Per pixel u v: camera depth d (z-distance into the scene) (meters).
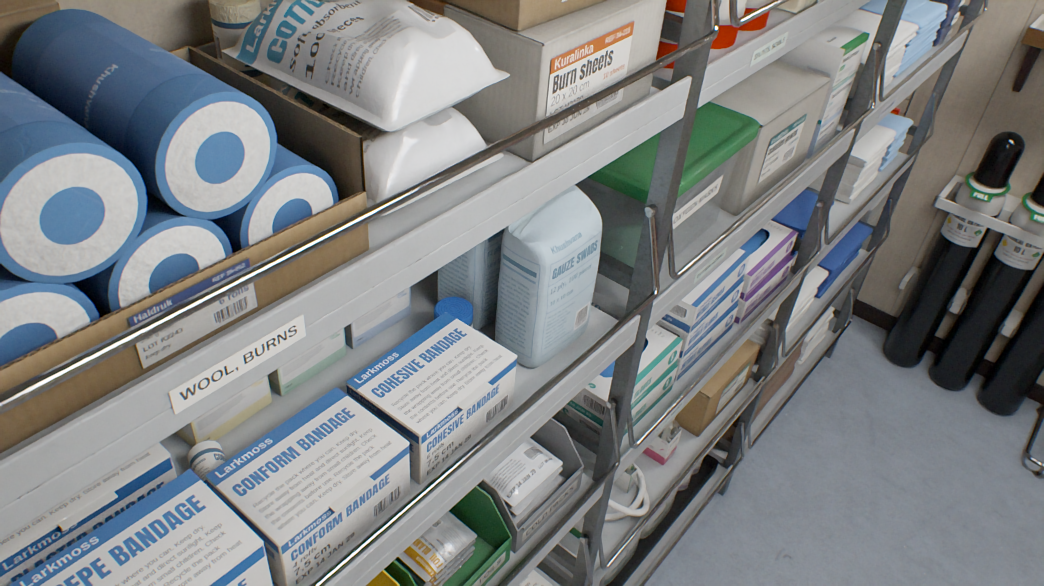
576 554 1.772
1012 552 2.463
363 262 0.636
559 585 1.711
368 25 0.706
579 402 1.484
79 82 0.564
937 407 2.927
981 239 2.705
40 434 0.519
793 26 1.161
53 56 0.583
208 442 0.948
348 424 0.916
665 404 1.625
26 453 0.472
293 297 0.597
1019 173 2.684
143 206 0.528
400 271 0.680
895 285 3.142
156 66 0.556
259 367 0.595
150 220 0.547
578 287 1.104
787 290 1.940
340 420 0.920
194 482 0.811
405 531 0.904
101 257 0.520
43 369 0.501
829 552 2.411
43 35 0.597
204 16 0.928
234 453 0.984
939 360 2.982
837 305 3.122
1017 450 2.793
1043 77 2.519
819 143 1.688
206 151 0.547
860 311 3.282
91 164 0.487
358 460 0.878
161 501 0.791
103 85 0.553
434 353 1.017
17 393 0.424
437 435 0.945
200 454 0.933
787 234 1.900
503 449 1.018
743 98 1.454
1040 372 2.782
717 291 1.623
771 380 2.544
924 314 2.916
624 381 1.290
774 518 2.491
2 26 0.621
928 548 2.450
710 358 1.742
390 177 0.710
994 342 2.994
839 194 2.295
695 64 0.956
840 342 3.168
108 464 0.523
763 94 1.473
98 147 0.486
